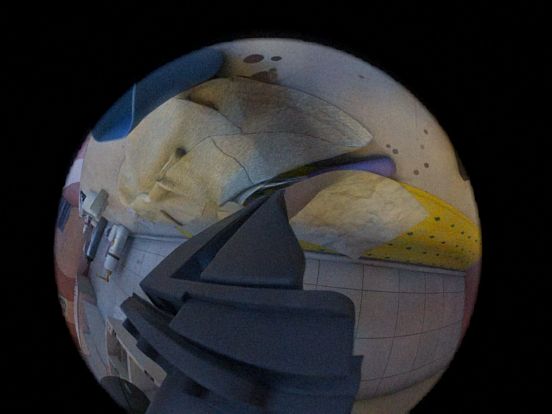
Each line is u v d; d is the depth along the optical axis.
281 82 0.065
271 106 0.089
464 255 0.120
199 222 0.330
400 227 0.182
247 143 0.126
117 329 0.226
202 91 0.071
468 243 0.087
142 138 0.103
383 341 0.233
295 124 0.103
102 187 0.223
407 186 0.116
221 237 0.051
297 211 0.124
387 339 0.231
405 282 0.269
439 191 0.086
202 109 0.091
